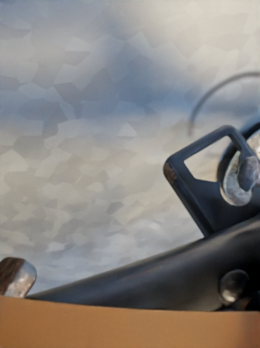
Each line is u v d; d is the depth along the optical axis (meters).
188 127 0.187
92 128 0.174
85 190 0.204
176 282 0.093
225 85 0.173
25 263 0.083
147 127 0.181
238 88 0.176
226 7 0.143
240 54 0.161
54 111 0.162
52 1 0.126
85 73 0.152
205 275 0.095
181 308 0.090
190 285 0.093
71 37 0.139
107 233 0.238
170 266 0.096
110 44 0.145
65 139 0.175
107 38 0.143
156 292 0.090
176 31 0.147
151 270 0.095
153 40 0.148
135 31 0.143
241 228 0.110
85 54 0.146
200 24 0.146
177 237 0.261
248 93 0.179
